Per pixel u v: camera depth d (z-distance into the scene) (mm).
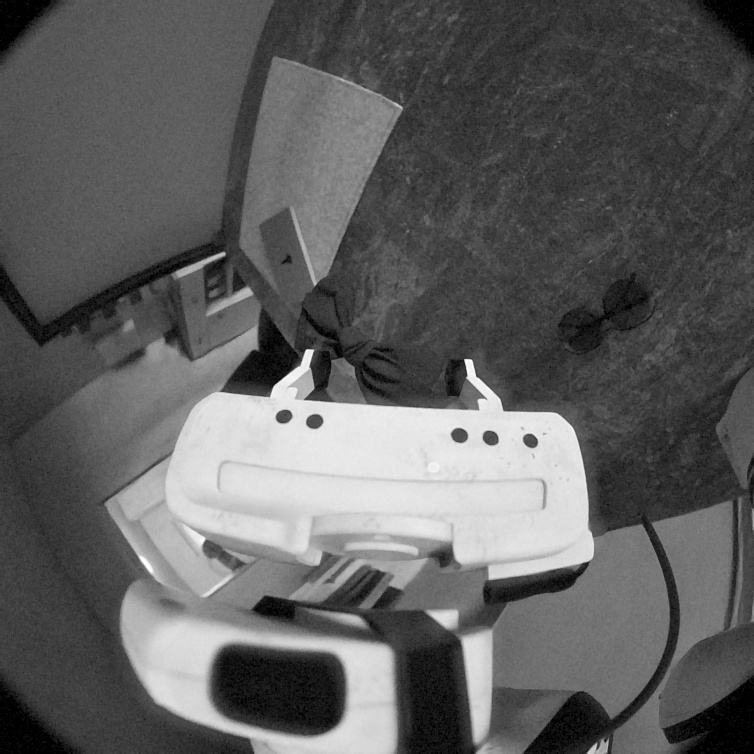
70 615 643
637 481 351
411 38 243
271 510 102
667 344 254
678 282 215
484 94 251
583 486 112
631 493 366
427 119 319
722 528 455
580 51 141
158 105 362
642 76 114
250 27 315
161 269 783
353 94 351
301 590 886
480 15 172
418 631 59
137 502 2774
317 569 970
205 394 1911
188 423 127
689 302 212
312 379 178
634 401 317
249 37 341
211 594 1377
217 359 2052
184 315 1491
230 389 1502
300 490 114
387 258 505
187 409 1810
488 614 1135
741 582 246
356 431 133
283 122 470
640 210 212
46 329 526
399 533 90
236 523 91
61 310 556
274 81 415
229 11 245
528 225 321
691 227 174
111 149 363
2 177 156
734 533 388
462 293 443
